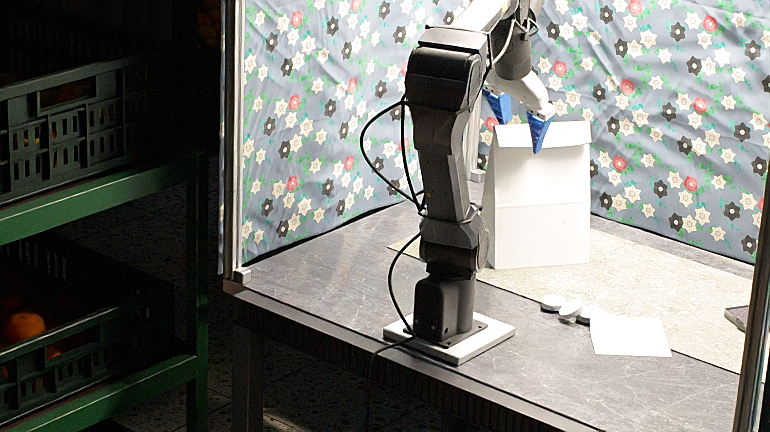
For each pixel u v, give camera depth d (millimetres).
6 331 2552
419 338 2352
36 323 2557
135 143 2511
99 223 4580
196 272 2620
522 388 2258
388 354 2339
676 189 2725
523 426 2211
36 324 2556
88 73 2388
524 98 2477
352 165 2734
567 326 2437
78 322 2508
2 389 2430
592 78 2775
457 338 2348
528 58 2448
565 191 2611
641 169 2758
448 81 2125
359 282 2545
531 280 2573
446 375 2290
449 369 2303
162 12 4724
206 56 4875
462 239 2292
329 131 2657
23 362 2457
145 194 2486
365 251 2652
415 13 2742
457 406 2271
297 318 2430
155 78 2501
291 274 2561
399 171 2825
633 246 2711
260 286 2517
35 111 2337
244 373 2583
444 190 2224
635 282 2583
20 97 2318
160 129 2529
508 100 2553
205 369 2696
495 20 2268
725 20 2589
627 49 2709
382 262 2616
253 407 2610
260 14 2467
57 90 2592
